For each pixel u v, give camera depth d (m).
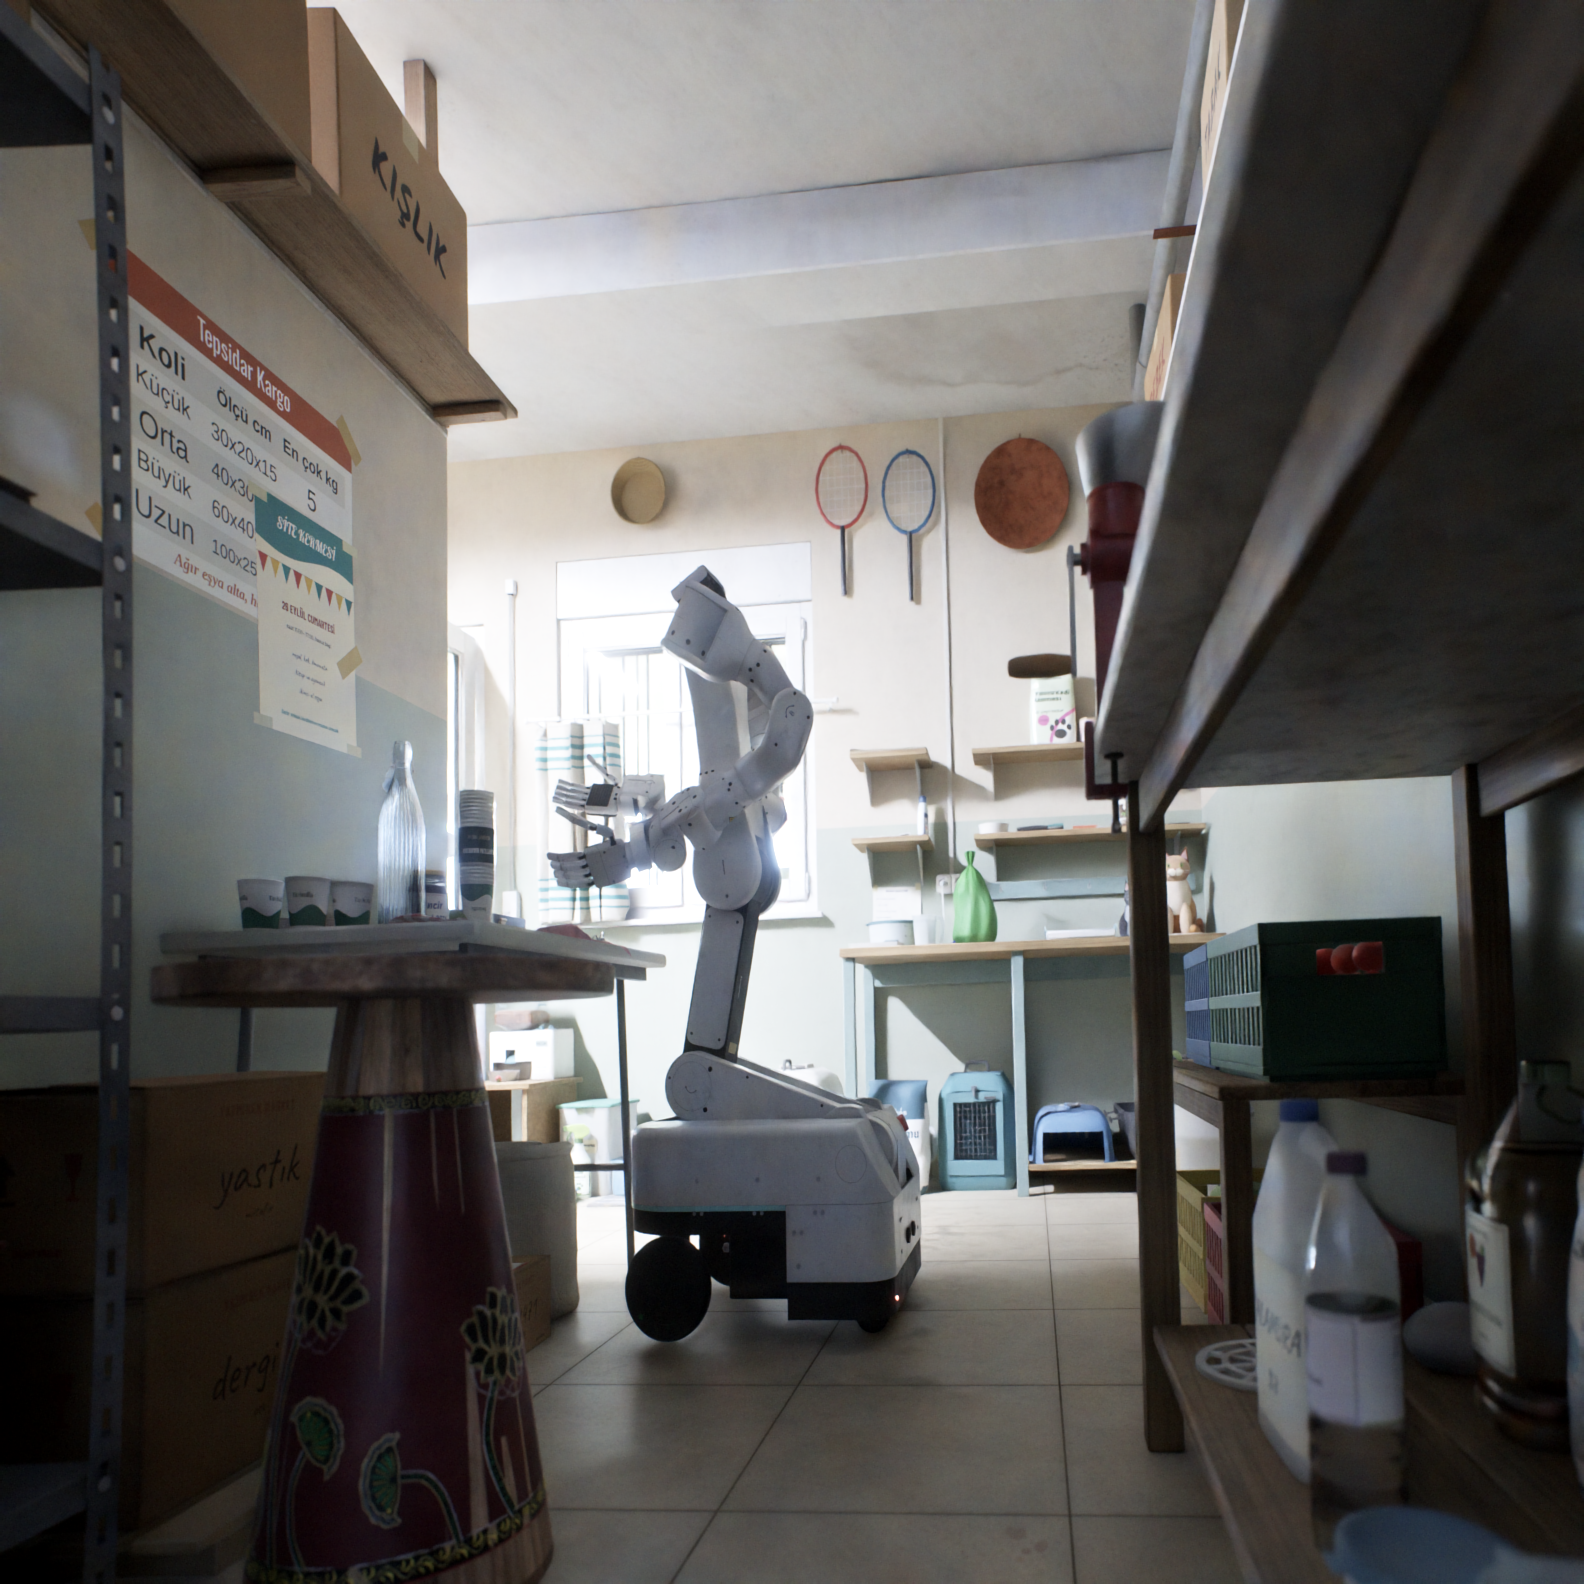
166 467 1.887
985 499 4.415
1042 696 4.270
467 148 3.050
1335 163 0.434
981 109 2.961
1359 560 0.814
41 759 1.638
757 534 4.519
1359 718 1.256
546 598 4.605
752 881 2.270
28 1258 1.317
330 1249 1.122
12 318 1.630
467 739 4.545
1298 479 0.617
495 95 2.885
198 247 1.985
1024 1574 1.187
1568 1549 0.853
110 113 1.236
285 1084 1.533
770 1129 2.097
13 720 1.598
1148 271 3.268
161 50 1.768
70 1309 1.285
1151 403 1.325
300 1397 1.102
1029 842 4.279
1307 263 0.490
